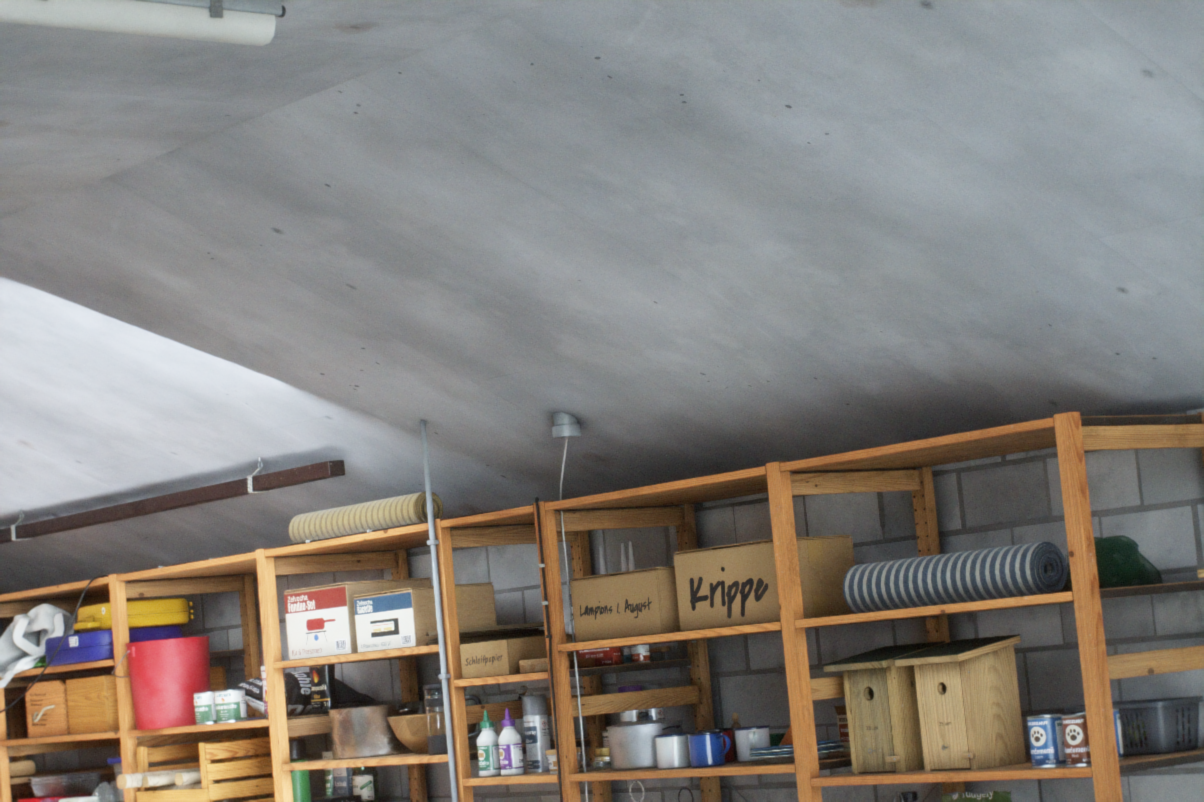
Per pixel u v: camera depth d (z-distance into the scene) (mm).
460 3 4786
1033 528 6093
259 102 5435
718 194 5368
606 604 6507
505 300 6131
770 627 6008
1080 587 5322
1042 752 5459
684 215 5494
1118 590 5414
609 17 4826
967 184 5069
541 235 5757
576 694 7353
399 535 7151
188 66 5070
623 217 5574
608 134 5247
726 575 6191
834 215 5326
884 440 6338
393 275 6160
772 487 6000
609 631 6499
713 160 5238
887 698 5841
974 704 5667
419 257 6028
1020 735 5746
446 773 7814
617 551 7216
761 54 4812
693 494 6538
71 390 7480
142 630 8399
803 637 5960
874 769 5872
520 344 6352
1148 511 5842
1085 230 5121
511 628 7139
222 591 8502
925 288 5528
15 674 8751
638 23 4820
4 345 7273
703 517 6951
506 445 7014
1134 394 5750
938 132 4913
